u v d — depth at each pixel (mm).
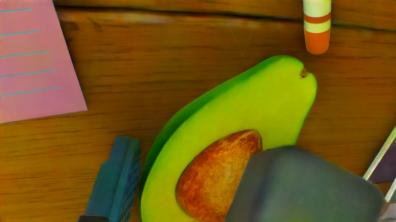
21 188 192
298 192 52
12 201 197
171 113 186
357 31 183
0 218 203
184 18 152
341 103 218
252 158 64
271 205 51
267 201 51
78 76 155
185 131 158
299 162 51
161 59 162
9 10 125
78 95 160
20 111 156
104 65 155
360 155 264
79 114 170
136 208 234
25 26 131
